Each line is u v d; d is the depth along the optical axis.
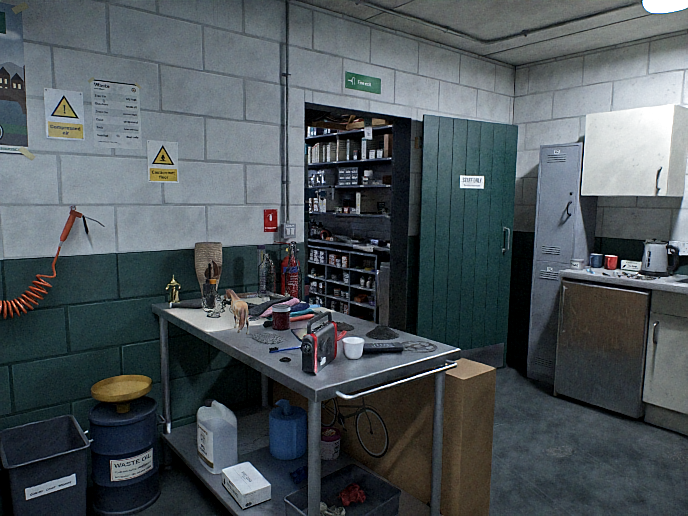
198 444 2.285
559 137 3.960
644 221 3.525
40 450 2.229
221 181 2.675
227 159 2.684
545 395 3.620
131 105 2.353
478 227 3.836
